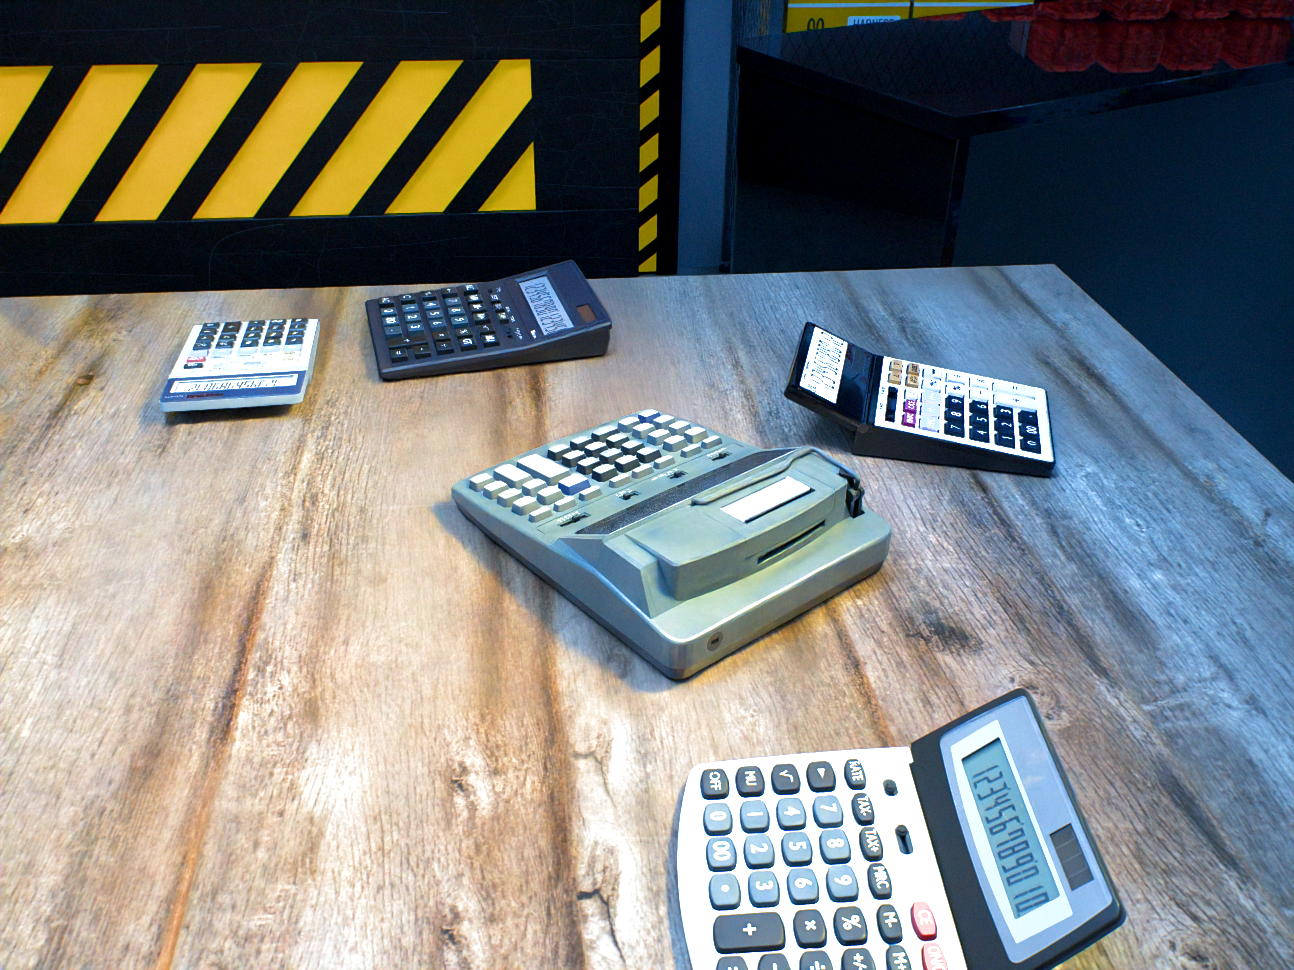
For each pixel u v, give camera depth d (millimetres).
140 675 692
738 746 648
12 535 812
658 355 1062
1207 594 769
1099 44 1599
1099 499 865
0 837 589
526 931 545
